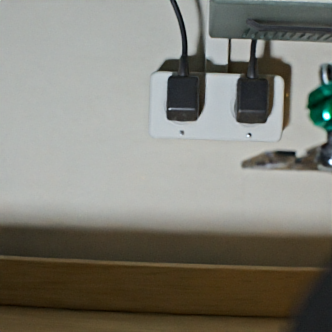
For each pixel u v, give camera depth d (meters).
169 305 0.708
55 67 0.729
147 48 0.724
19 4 0.724
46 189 0.741
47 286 0.710
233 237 0.739
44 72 0.730
